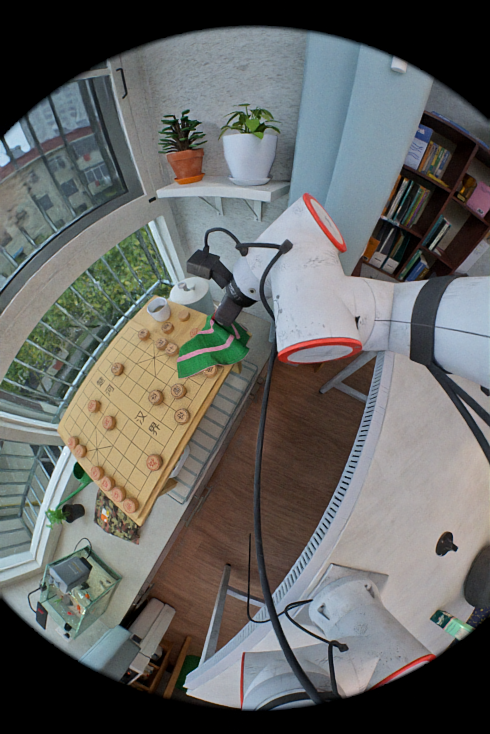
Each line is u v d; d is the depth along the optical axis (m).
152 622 0.333
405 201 0.597
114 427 0.349
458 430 0.298
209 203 0.380
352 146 0.103
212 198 0.403
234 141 0.171
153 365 0.418
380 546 0.211
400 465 0.280
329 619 0.114
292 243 0.140
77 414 0.355
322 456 0.982
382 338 0.138
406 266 0.852
